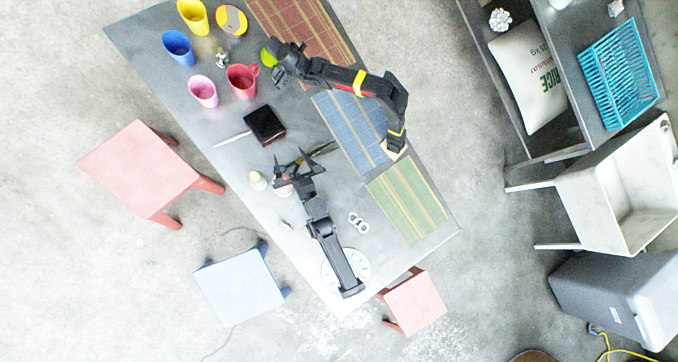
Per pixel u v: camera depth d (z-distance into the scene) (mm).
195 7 1127
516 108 2147
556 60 1651
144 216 1416
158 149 1404
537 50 1975
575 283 2492
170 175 1431
